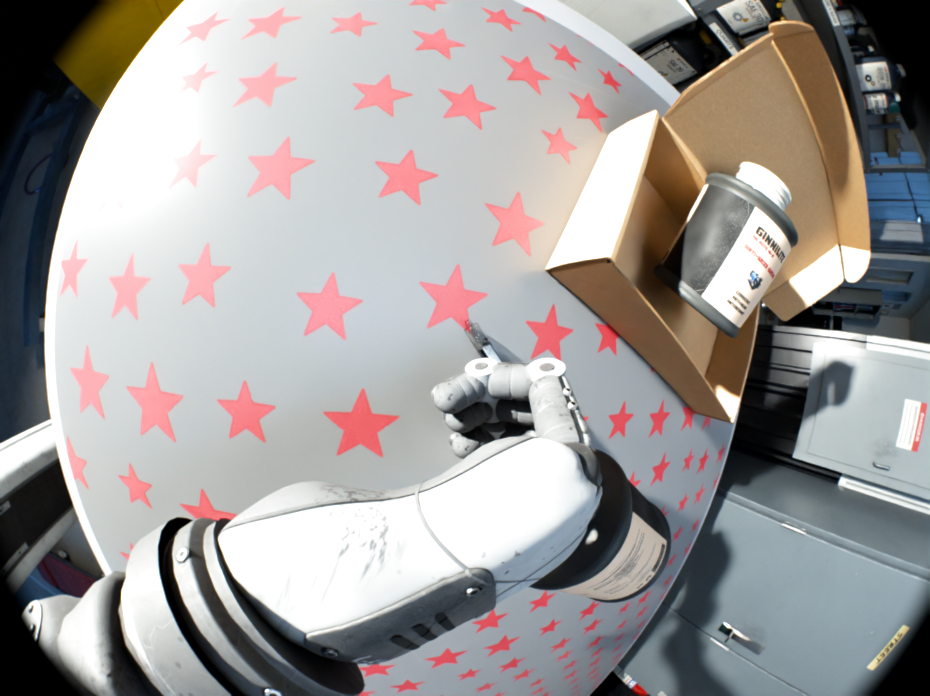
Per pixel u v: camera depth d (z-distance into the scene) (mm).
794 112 86
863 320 1752
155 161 78
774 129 110
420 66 131
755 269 136
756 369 773
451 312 163
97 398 78
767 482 525
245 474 126
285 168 116
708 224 152
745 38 259
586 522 64
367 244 141
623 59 202
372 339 148
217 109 88
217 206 104
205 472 116
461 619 51
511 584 56
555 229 183
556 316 190
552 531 53
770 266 132
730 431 362
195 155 91
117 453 86
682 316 251
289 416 135
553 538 54
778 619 247
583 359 204
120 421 88
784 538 331
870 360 311
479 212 161
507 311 176
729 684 246
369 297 145
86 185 50
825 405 453
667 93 237
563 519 53
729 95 109
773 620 258
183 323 106
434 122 143
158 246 92
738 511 464
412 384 159
